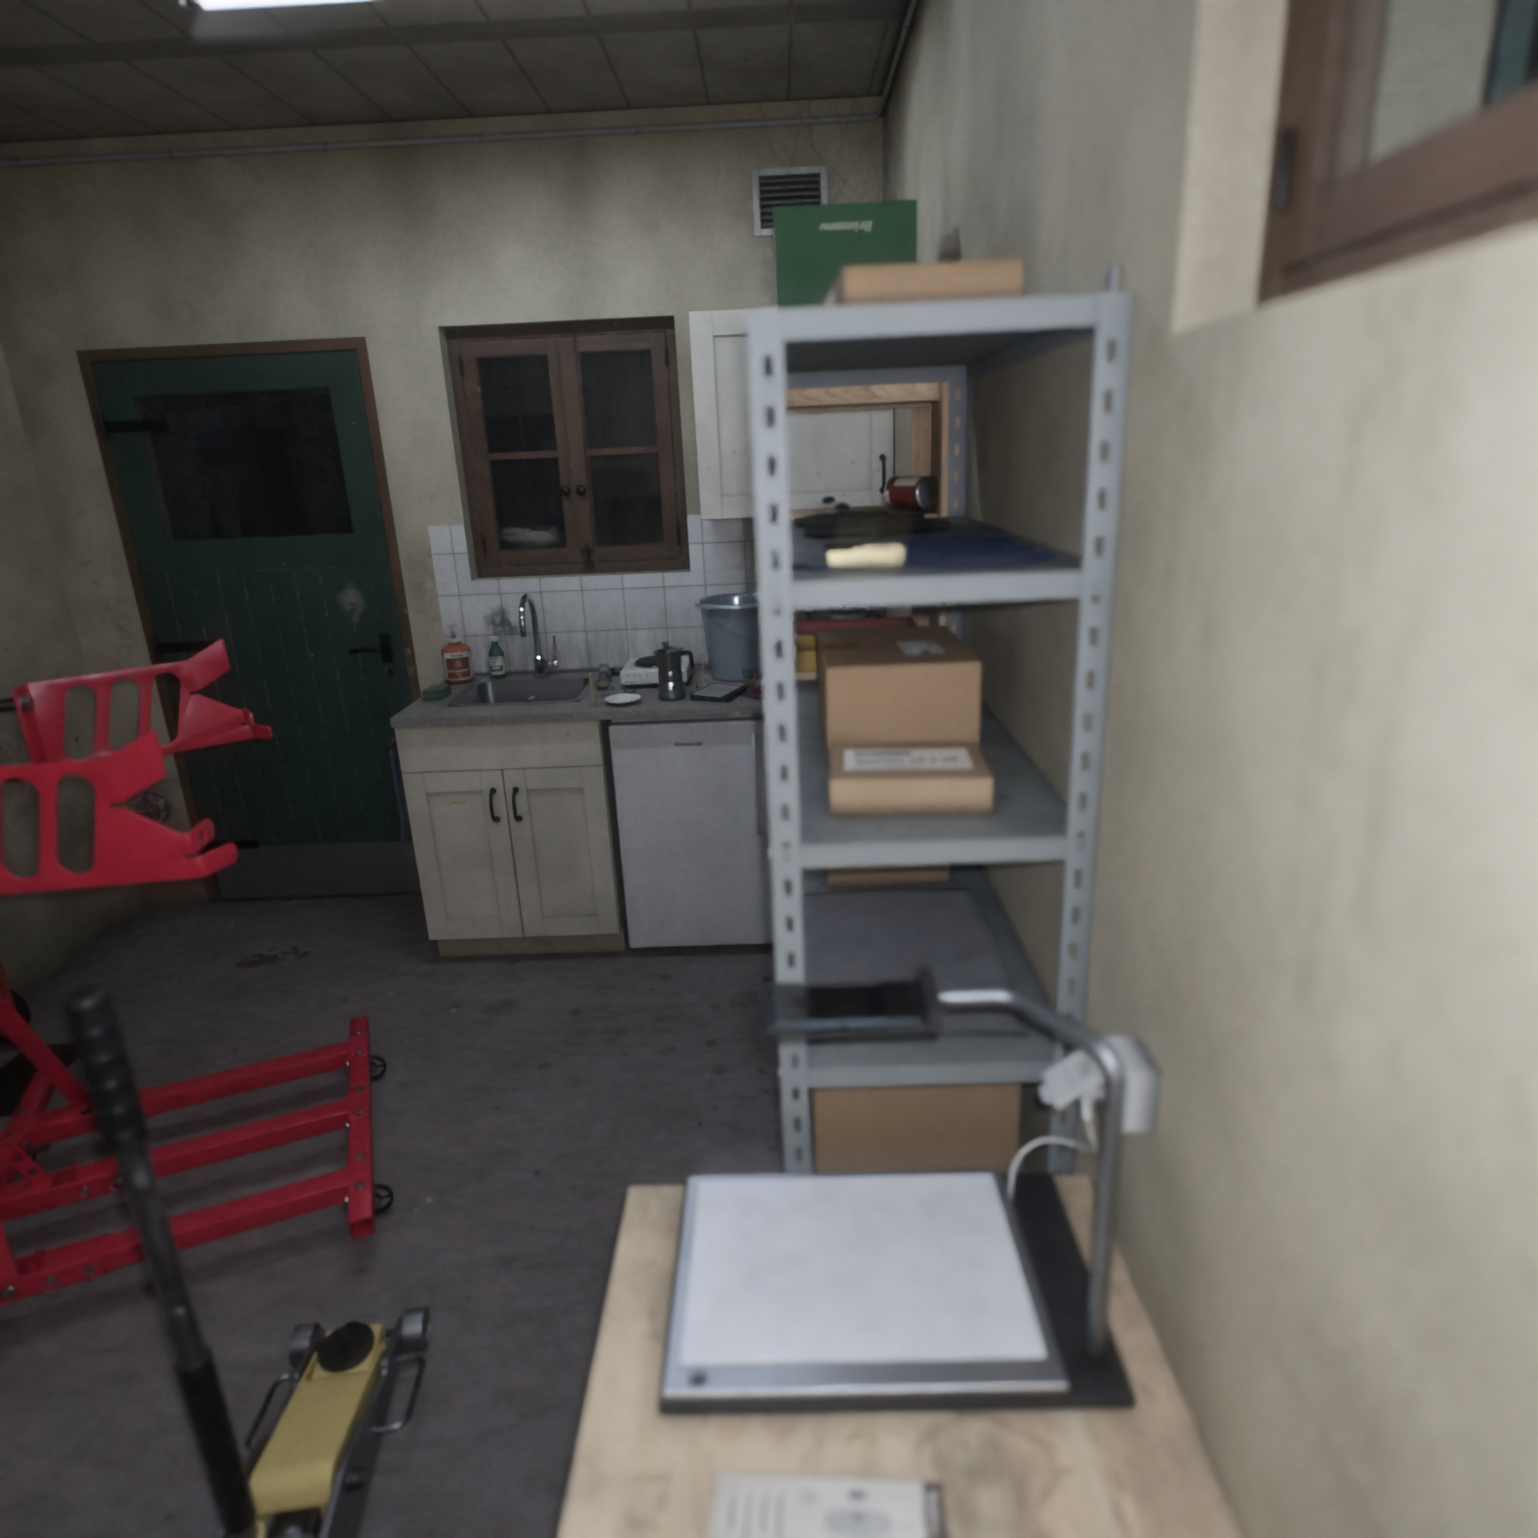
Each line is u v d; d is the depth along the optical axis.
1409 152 0.665
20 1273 2.013
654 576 3.496
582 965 3.318
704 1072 2.718
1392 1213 0.613
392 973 3.321
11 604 3.294
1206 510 0.842
